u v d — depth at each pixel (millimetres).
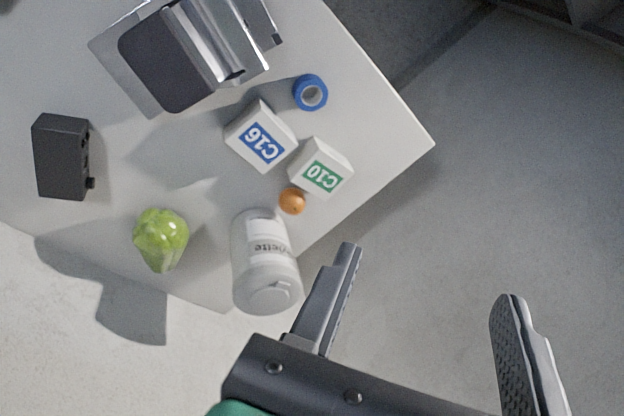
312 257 1301
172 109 393
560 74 933
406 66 1445
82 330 551
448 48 1329
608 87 811
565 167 813
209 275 748
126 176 549
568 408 100
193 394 642
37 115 448
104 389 517
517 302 147
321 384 82
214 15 343
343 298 131
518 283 774
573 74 902
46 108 445
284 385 80
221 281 769
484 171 974
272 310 580
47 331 501
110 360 558
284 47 475
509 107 1010
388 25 1317
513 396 115
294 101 533
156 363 625
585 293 665
